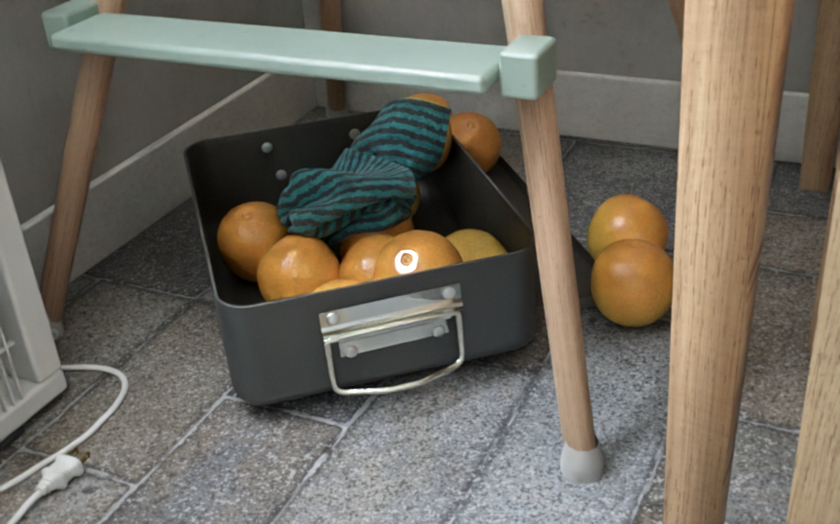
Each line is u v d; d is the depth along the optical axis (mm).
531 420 876
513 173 1279
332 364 866
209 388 947
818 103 1152
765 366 919
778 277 1046
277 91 1441
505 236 983
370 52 776
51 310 1023
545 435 858
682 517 658
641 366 932
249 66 797
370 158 1074
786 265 1065
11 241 856
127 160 1193
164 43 830
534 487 805
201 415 912
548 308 793
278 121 1456
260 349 853
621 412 877
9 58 1019
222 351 998
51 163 1093
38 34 1048
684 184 542
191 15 1263
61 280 1015
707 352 588
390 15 1430
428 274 863
